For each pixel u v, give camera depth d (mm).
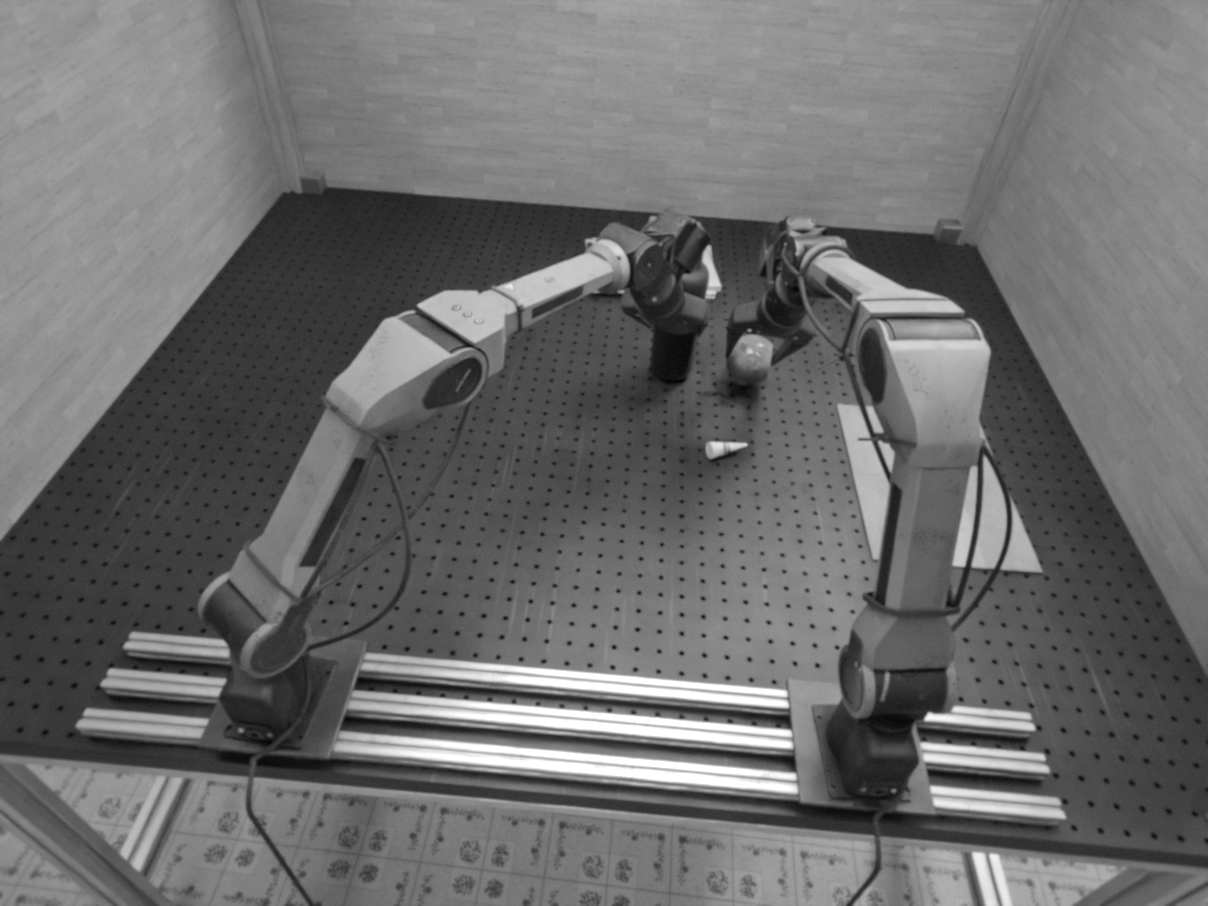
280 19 1408
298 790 1511
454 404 697
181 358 1201
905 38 1355
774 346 1295
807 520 1021
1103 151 1165
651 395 1189
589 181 1575
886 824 748
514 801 776
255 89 1454
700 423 1148
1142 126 1079
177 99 1216
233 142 1392
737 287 1420
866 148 1490
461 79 1456
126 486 1009
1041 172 1340
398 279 1387
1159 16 1063
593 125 1497
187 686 797
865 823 748
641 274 845
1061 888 1449
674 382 1214
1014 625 918
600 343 1278
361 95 1490
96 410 1090
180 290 1267
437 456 1074
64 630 856
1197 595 906
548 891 1405
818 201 1569
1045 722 831
